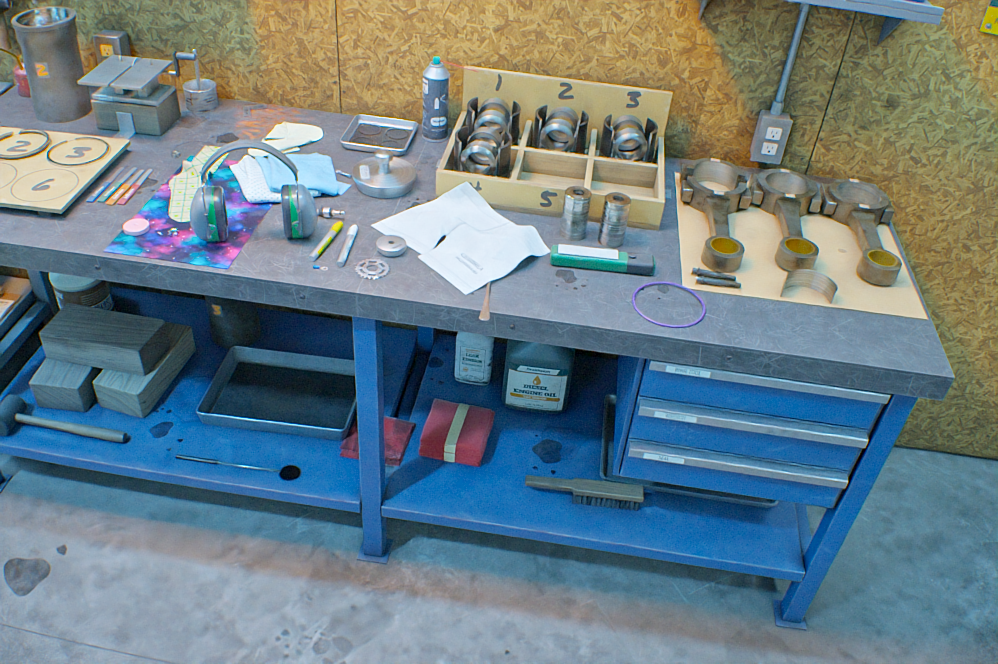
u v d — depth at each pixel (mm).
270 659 2008
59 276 2461
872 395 1649
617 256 1763
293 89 2229
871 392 1647
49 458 2167
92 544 2211
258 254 1725
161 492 2363
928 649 2154
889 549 2403
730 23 1982
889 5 1766
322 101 2239
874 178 2172
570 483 2137
